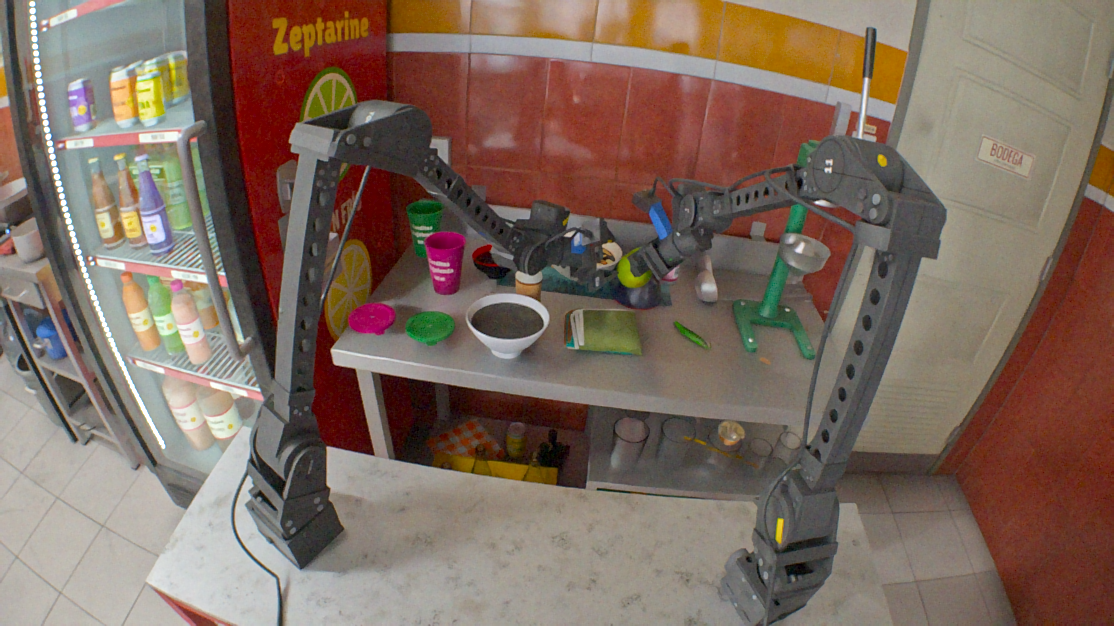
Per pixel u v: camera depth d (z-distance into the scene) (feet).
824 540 1.742
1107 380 3.355
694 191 2.995
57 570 3.377
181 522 1.895
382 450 3.786
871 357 1.407
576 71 3.870
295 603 1.715
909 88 3.480
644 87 3.878
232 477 2.184
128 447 4.739
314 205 1.521
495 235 2.525
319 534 1.912
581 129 4.129
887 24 3.269
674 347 3.460
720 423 4.104
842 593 1.912
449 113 4.161
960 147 3.658
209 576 1.711
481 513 2.245
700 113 3.933
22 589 2.960
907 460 5.833
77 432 4.782
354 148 1.473
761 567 1.775
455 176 2.095
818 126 3.835
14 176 4.895
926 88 3.467
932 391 5.163
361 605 1.772
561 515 2.276
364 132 1.498
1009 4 2.824
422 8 3.677
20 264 3.301
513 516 2.249
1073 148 3.338
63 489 4.262
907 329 4.755
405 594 1.849
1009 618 3.816
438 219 3.936
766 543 1.735
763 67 3.650
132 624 3.286
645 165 4.234
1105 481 3.089
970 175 3.772
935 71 3.367
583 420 5.906
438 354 3.190
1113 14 2.428
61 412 4.654
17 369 4.346
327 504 1.966
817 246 3.332
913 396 5.229
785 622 1.812
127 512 4.346
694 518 2.297
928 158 3.794
